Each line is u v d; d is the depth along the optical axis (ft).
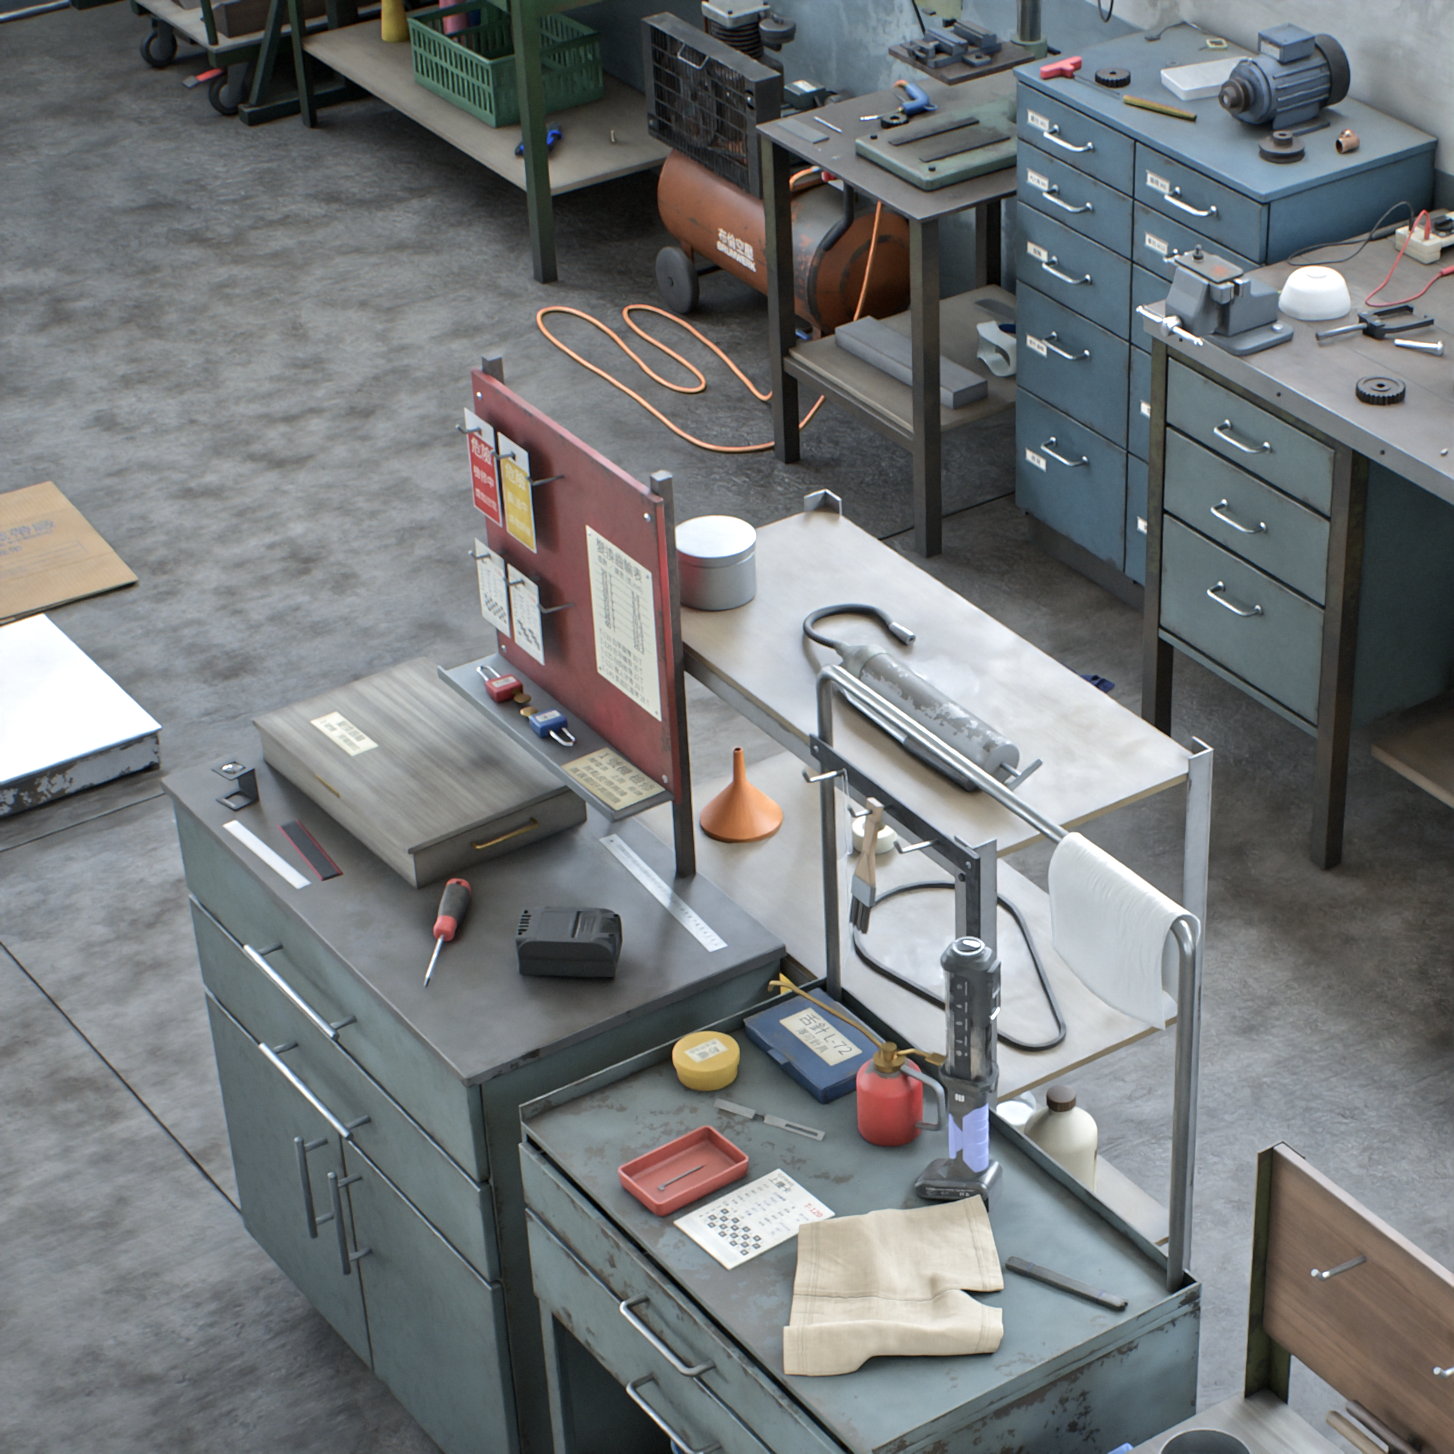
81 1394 16.214
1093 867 11.936
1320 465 18.443
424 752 15.091
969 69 21.386
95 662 21.534
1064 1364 12.251
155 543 22.750
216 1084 18.112
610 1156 13.202
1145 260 20.532
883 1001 14.134
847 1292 12.544
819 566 14.658
